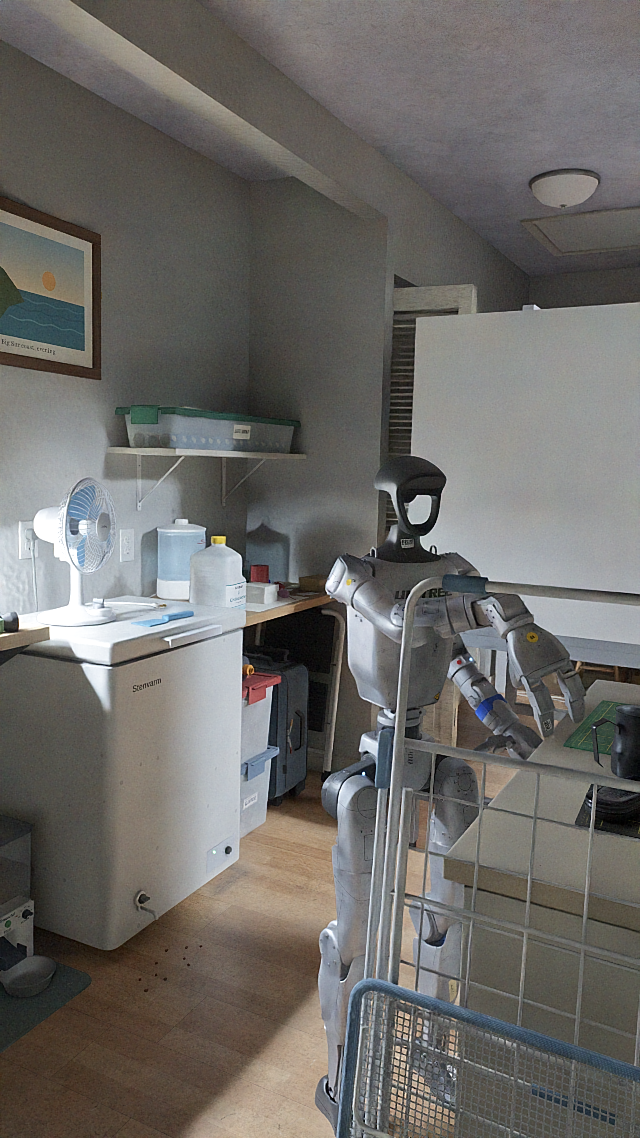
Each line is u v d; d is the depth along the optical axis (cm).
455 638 183.9
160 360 310.9
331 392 345.8
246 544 371.7
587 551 255.0
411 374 351.0
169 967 222.6
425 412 274.9
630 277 487.1
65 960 224.8
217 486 348.9
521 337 258.3
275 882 268.1
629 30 226.9
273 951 230.7
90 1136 168.0
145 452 281.9
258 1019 203.0
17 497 257.1
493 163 325.1
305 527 357.3
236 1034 197.6
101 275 281.2
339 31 230.0
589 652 259.2
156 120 292.8
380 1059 109.1
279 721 316.3
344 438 345.1
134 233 293.8
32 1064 187.0
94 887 221.4
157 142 300.8
